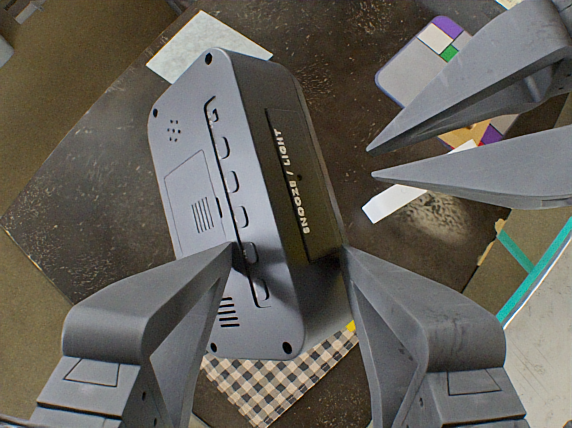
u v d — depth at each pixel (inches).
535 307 15.87
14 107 54.49
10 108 54.48
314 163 5.98
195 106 5.91
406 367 3.97
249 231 5.38
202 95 5.75
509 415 2.26
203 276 4.25
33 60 56.25
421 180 4.51
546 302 15.90
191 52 19.97
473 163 3.98
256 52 19.89
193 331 4.36
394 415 3.69
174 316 3.40
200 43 20.08
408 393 3.00
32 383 45.84
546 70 4.04
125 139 19.11
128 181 18.64
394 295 3.44
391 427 3.37
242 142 5.20
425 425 2.57
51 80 55.26
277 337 5.16
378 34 20.19
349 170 18.57
